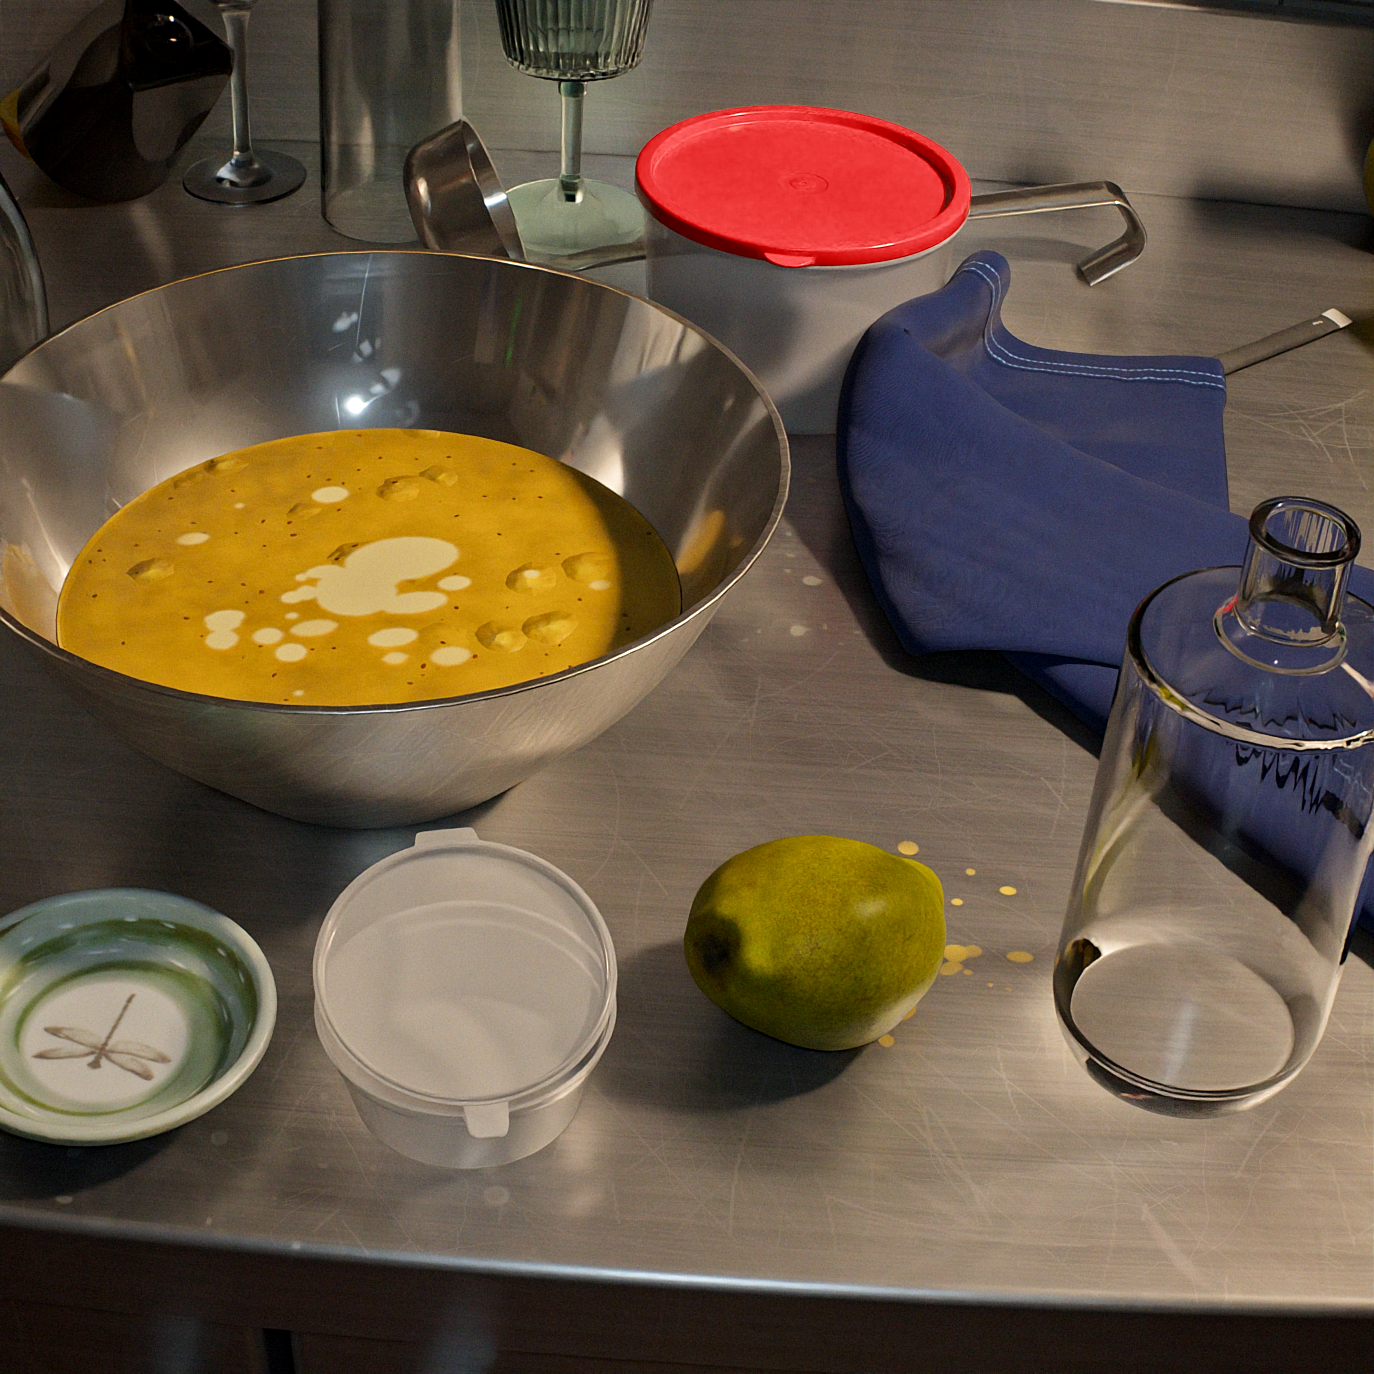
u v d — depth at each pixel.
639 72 1.072
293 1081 0.641
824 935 0.616
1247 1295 0.592
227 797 0.733
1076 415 0.919
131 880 0.701
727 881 0.636
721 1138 0.631
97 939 0.663
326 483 0.785
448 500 0.780
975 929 0.698
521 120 1.091
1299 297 1.020
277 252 1.015
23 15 1.067
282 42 1.072
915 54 1.057
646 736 0.763
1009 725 0.774
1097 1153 0.630
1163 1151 0.631
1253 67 1.047
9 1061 0.629
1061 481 0.836
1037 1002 0.675
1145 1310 0.591
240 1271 0.603
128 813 0.725
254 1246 0.598
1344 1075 0.654
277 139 1.105
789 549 0.849
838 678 0.791
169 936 0.663
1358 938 0.699
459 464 0.797
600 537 0.766
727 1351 0.611
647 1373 0.640
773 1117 0.638
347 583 0.739
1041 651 0.774
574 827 0.728
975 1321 0.597
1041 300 1.004
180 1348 0.649
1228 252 1.050
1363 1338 0.595
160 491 0.779
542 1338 0.612
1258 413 0.938
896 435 0.840
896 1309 0.595
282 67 1.080
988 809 0.741
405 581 0.743
